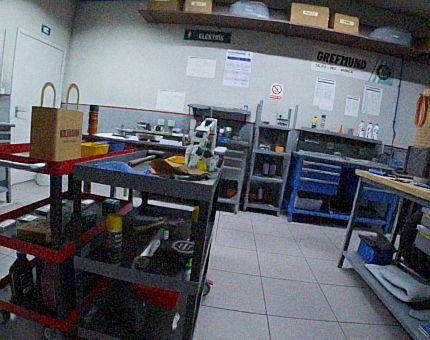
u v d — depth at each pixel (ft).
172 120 12.421
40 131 2.687
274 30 11.010
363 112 11.506
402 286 4.482
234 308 4.823
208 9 10.376
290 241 8.621
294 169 11.290
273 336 4.123
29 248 2.808
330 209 11.499
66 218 3.882
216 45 11.757
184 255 3.092
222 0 11.346
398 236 10.275
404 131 11.408
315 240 8.947
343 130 11.771
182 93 12.298
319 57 11.322
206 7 10.364
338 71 11.328
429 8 9.479
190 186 2.462
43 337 3.322
